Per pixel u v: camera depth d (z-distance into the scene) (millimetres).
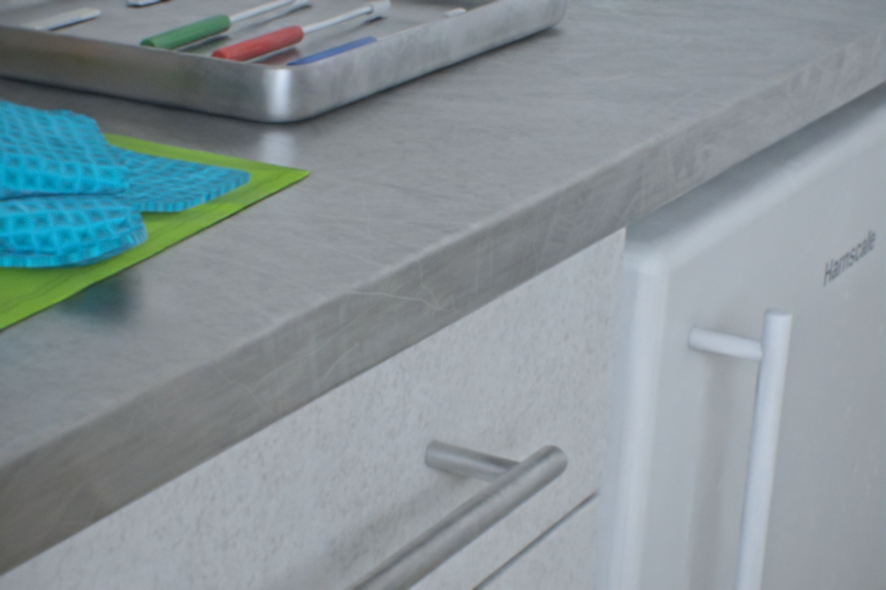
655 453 951
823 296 1139
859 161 1150
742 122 874
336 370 605
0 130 628
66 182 619
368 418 719
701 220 967
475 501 714
